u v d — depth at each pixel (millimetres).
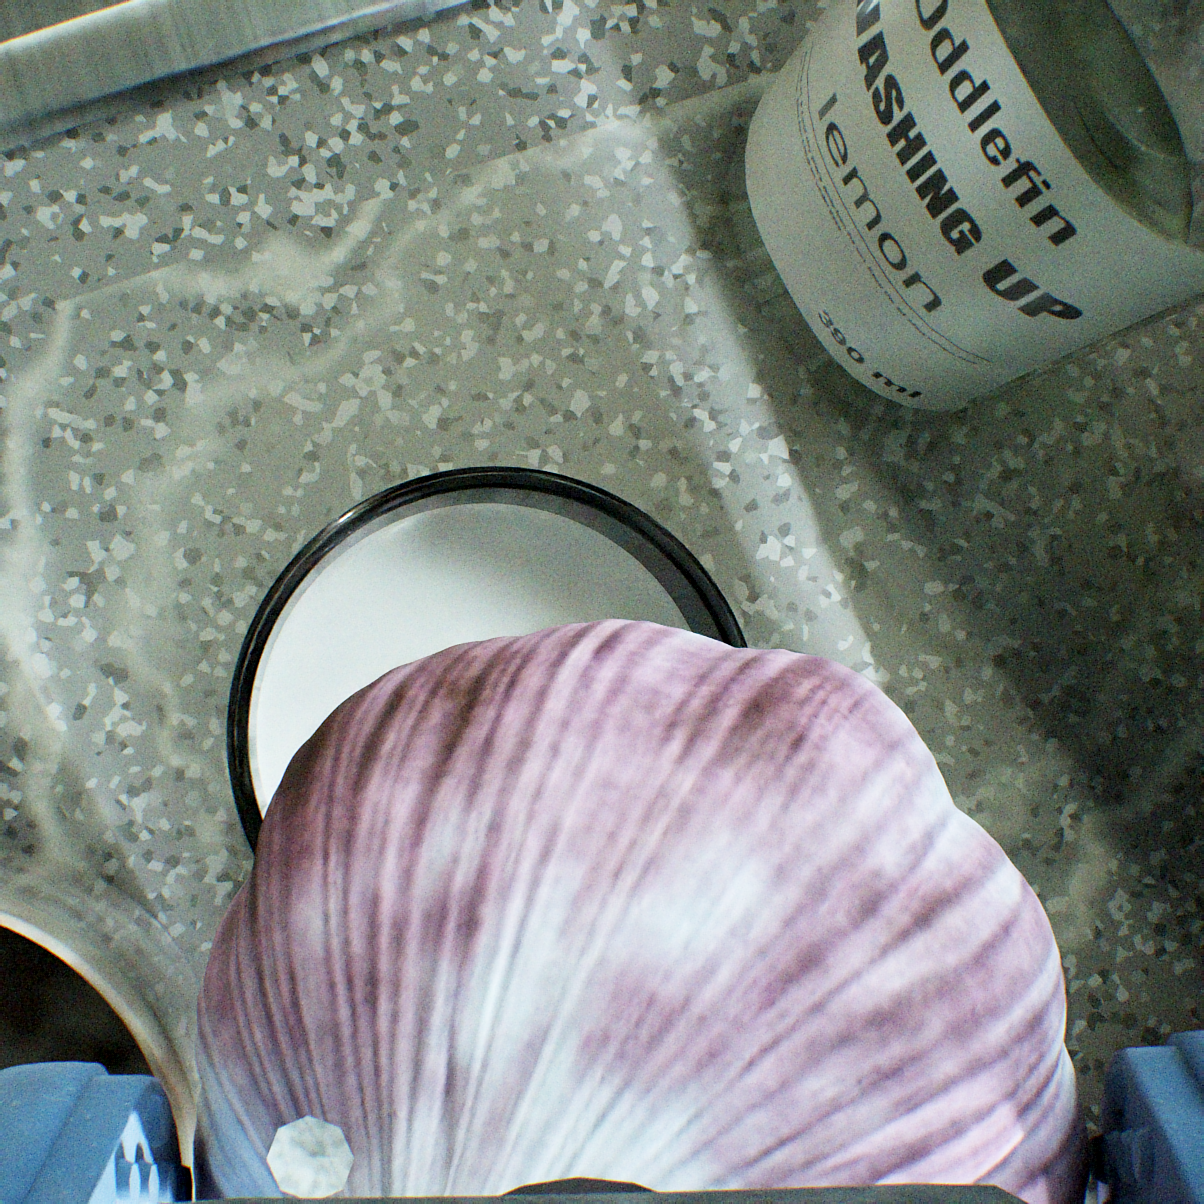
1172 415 431
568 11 422
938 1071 122
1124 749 426
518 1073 119
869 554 423
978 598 425
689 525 419
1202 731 428
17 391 407
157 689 408
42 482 407
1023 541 426
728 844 121
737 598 420
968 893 128
